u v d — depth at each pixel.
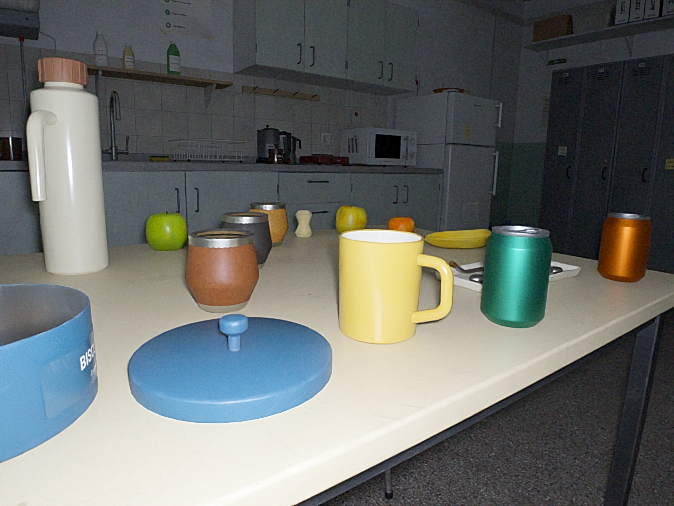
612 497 0.743
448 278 0.378
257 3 2.426
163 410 0.272
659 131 3.176
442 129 3.164
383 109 3.517
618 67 3.356
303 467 0.233
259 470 0.227
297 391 0.288
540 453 1.381
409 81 3.203
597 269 0.675
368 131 2.996
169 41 2.486
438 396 0.307
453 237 0.863
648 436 1.468
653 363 0.686
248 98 2.827
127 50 2.263
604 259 0.652
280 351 0.338
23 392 0.226
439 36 3.761
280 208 0.837
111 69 2.165
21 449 0.228
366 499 1.176
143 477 0.218
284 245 0.869
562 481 1.251
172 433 0.256
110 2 2.273
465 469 1.304
